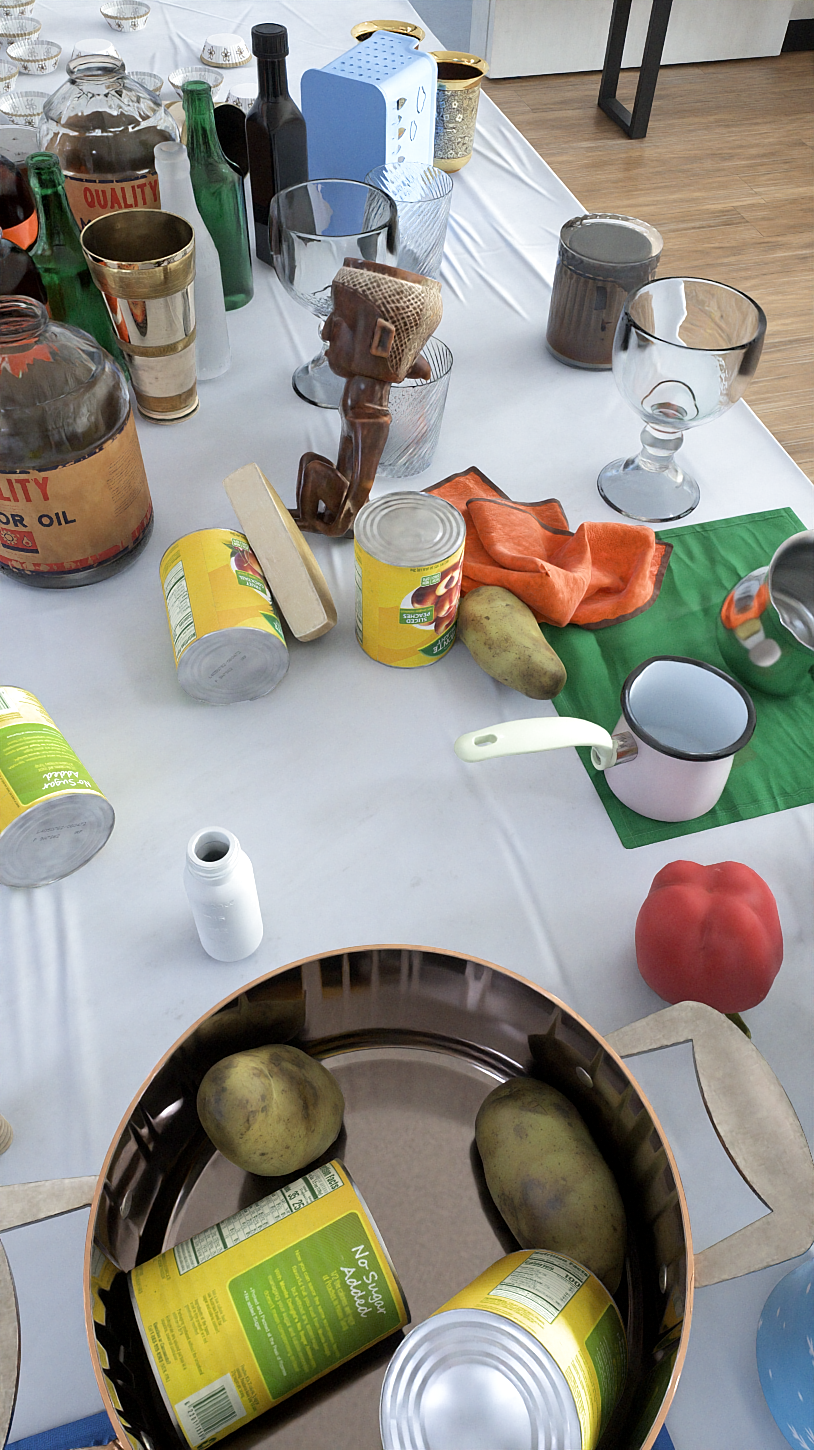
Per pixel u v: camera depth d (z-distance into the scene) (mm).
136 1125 437
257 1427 447
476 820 657
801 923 619
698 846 651
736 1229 510
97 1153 521
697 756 601
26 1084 543
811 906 626
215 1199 507
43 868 603
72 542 734
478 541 803
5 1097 538
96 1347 373
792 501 872
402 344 736
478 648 703
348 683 727
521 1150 482
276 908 614
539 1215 468
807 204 2911
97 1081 544
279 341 1001
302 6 1598
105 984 579
